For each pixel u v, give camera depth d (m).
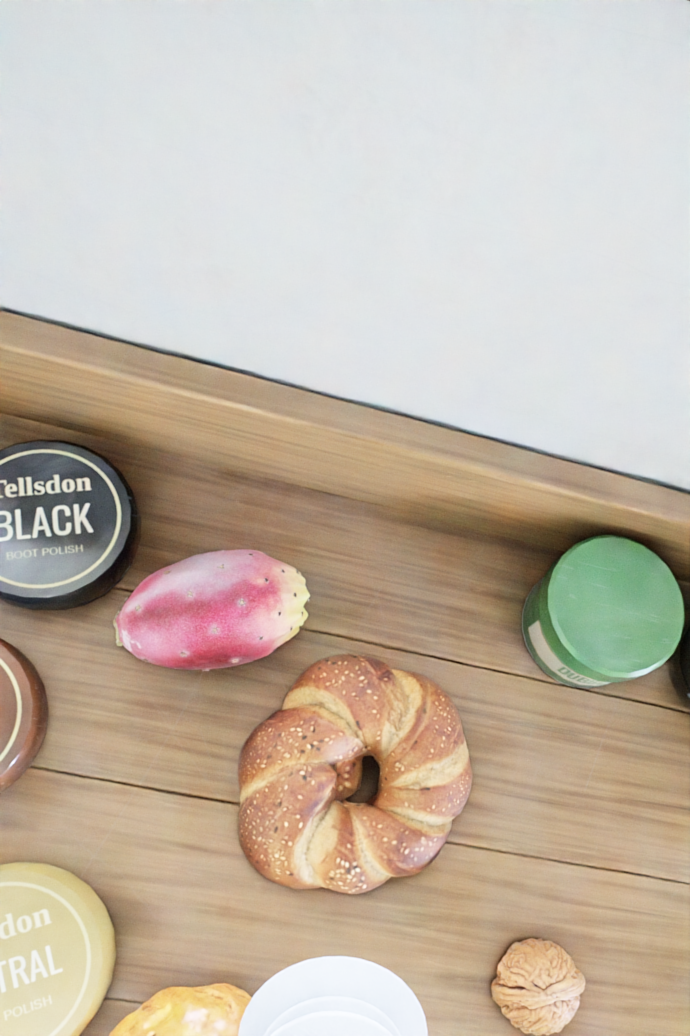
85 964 0.304
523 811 0.384
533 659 0.404
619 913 0.382
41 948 0.302
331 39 0.185
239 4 0.181
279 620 0.338
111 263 0.280
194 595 0.323
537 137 0.201
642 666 0.362
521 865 0.377
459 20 0.176
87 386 0.332
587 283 0.250
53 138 0.229
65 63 0.204
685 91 0.183
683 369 0.284
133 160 0.232
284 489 0.397
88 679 0.354
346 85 0.196
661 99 0.185
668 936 0.385
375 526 0.403
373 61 0.189
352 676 0.347
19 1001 0.296
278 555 0.388
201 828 0.349
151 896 0.338
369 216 0.238
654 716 0.412
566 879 0.380
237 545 0.385
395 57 0.187
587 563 0.371
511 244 0.239
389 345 0.301
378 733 0.345
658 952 0.381
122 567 0.352
